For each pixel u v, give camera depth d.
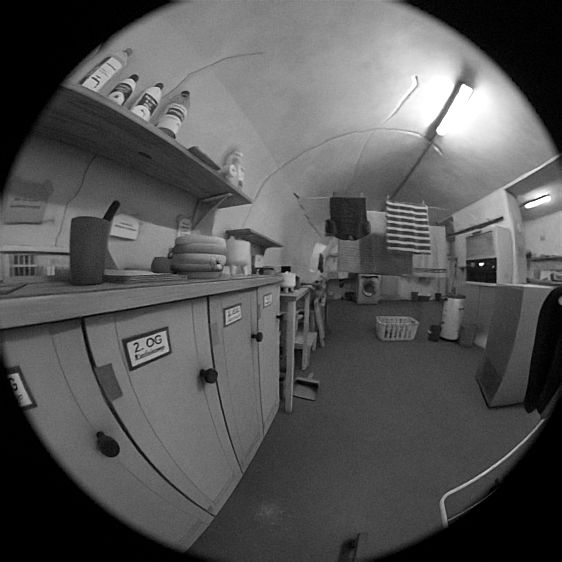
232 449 0.340
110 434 0.068
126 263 0.403
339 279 5.342
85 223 0.106
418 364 1.254
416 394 0.850
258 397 0.566
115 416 0.100
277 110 0.631
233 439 0.358
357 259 1.728
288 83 0.477
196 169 0.425
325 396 1.040
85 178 0.182
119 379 0.123
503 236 0.751
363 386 1.108
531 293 0.259
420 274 1.800
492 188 0.810
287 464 0.478
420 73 0.290
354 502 0.211
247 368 0.496
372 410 0.818
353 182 1.903
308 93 0.571
